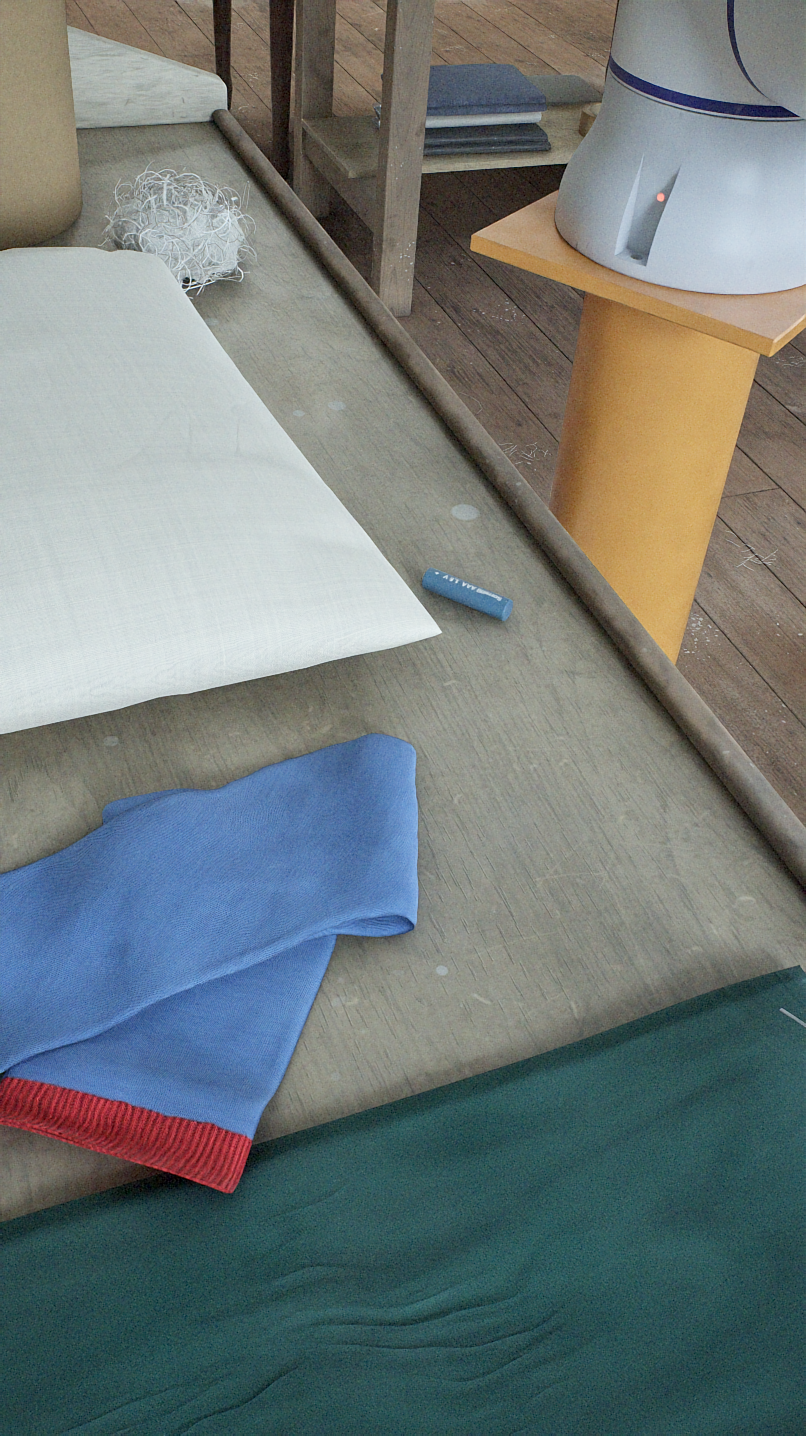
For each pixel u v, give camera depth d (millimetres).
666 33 817
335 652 539
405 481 692
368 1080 426
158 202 826
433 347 2541
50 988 438
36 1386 347
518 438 2311
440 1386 354
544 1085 425
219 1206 387
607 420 1000
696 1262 385
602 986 460
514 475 682
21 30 790
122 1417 343
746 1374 363
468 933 473
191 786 517
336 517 567
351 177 2611
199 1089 406
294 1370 355
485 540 657
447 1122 413
